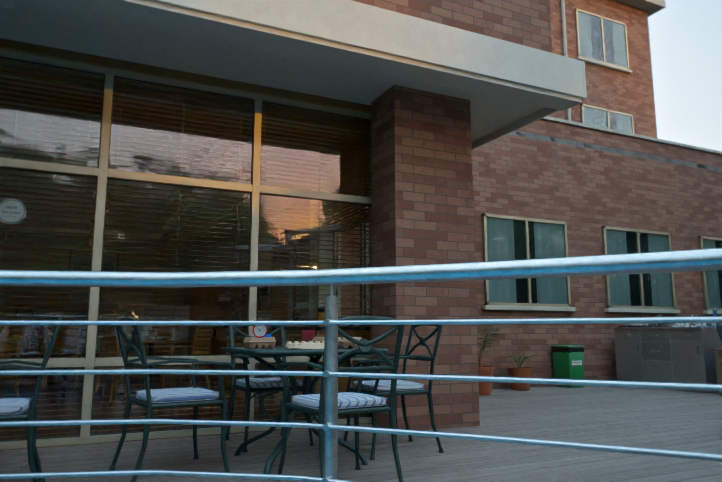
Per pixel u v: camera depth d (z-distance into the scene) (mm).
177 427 5184
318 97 5640
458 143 5609
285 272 1846
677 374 8486
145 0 3863
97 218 4687
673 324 9173
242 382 4418
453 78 4970
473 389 5301
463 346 5318
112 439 4518
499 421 5538
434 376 1609
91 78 4958
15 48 4565
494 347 8786
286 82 5339
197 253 13840
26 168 4521
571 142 10831
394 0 5146
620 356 9389
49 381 9936
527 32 5784
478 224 9658
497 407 6563
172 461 3839
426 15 5275
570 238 10492
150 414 3312
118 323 1845
